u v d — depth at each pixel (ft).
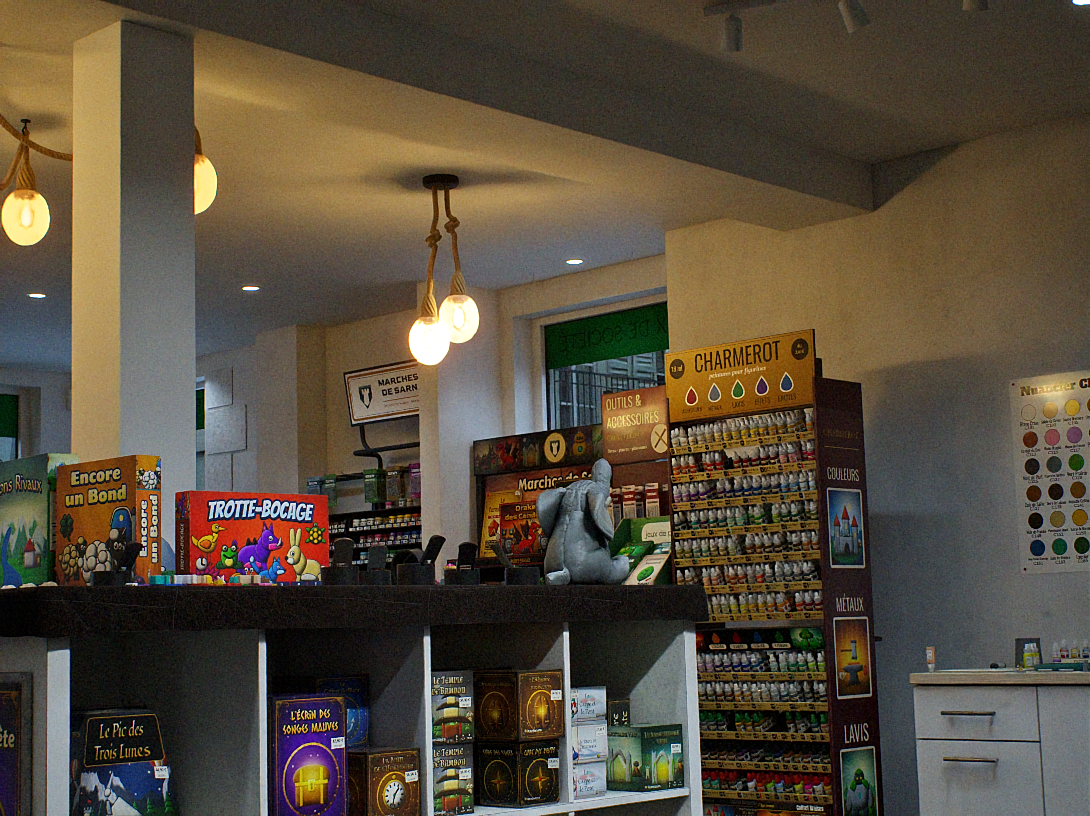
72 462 11.448
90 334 12.876
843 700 17.439
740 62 16.055
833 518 17.659
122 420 12.535
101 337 12.770
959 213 18.934
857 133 18.503
